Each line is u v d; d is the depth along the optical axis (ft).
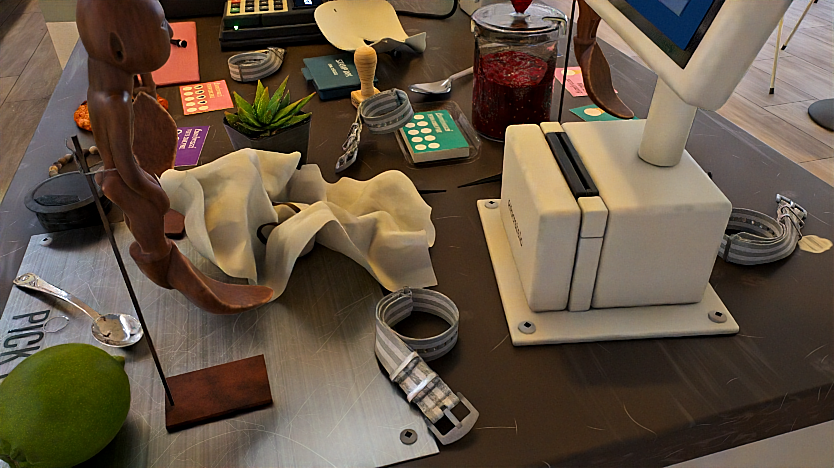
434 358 1.317
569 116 2.255
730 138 2.101
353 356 1.327
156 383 1.276
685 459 1.251
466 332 1.386
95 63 0.840
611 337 1.348
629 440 1.159
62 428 1.016
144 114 1.577
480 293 1.490
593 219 1.257
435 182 1.902
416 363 1.241
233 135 1.846
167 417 1.191
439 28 3.070
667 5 0.956
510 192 1.543
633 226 1.273
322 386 1.263
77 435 1.031
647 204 1.263
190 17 3.276
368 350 1.340
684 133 1.343
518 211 1.459
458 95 2.420
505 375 1.285
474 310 1.443
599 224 1.265
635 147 1.457
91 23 0.805
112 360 1.124
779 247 1.528
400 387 1.257
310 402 1.231
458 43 2.892
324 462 1.122
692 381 1.264
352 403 1.227
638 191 1.303
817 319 1.402
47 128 2.243
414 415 1.202
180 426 1.189
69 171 1.991
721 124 2.185
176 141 1.608
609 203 1.272
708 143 2.075
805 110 9.202
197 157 2.045
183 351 1.346
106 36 0.814
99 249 1.646
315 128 2.209
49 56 11.530
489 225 1.681
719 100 0.882
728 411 1.206
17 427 1.000
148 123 1.583
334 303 1.462
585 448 1.144
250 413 1.211
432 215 1.759
